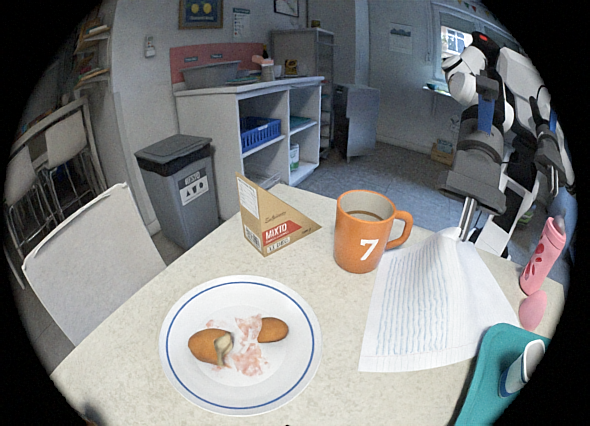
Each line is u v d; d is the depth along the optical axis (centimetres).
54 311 30.5
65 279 35.8
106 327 25.3
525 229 154.6
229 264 37.0
